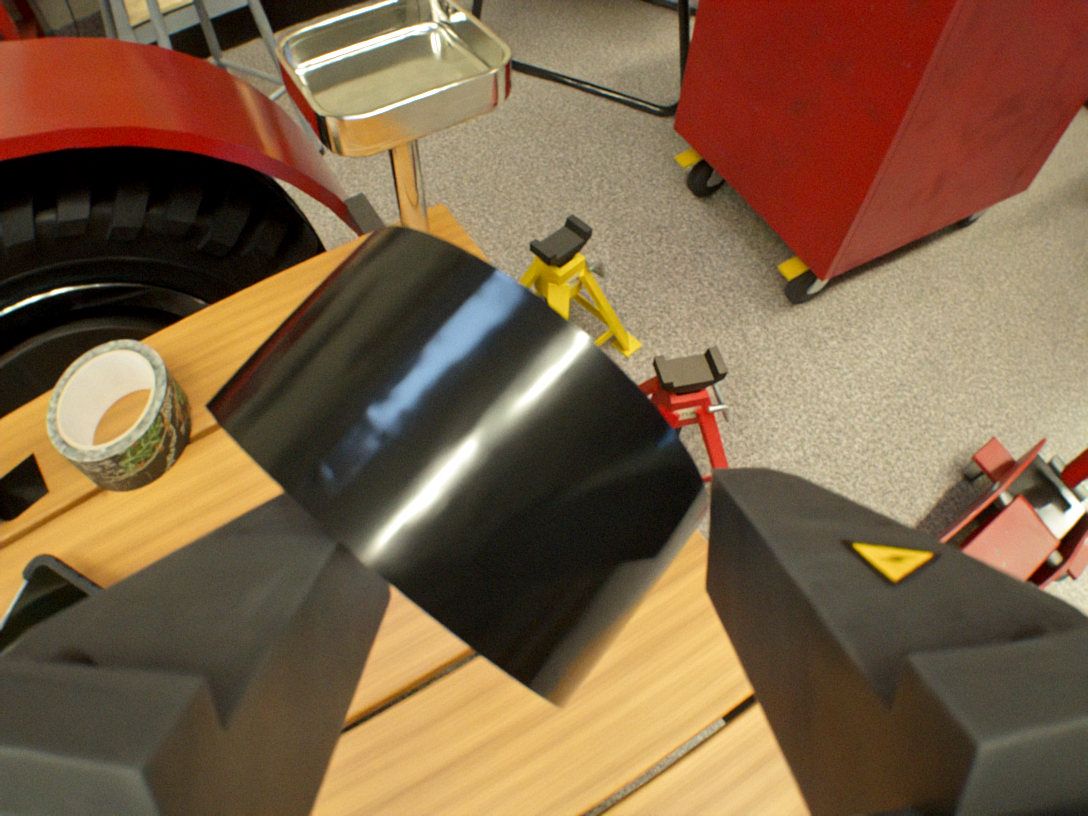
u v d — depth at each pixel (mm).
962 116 921
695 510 127
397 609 452
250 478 495
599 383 108
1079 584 1028
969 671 51
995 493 906
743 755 411
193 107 549
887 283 1359
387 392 102
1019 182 1277
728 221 1423
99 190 532
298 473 98
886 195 1005
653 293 1308
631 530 113
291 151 640
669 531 122
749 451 1142
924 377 1240
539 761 406
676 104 1552
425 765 401
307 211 1390
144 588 80
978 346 1288
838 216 1043
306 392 104
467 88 418
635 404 110
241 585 82
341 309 113
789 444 1152
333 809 382
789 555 90
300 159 647
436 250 114
